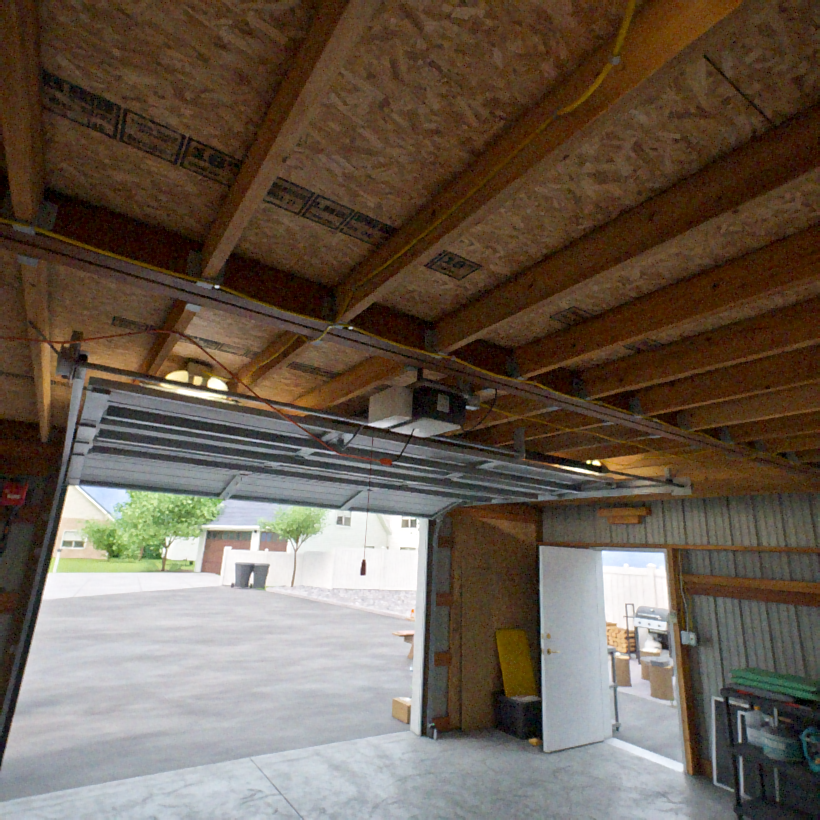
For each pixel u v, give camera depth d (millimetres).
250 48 950
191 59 979
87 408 2558
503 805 4154
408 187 1278
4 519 4028
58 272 1791
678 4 787
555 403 2479
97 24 927
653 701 7636
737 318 1855
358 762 4819
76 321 2188
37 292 1645
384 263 1478
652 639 10405
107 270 1475
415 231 1355
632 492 4106
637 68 829
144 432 2927
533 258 1548
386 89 1015
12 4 761
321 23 832
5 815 3698
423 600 5968
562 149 955
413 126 1097
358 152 1176
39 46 965
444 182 1254
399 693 7221
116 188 1346
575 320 1928
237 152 1197
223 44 946
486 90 1006
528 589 6840
